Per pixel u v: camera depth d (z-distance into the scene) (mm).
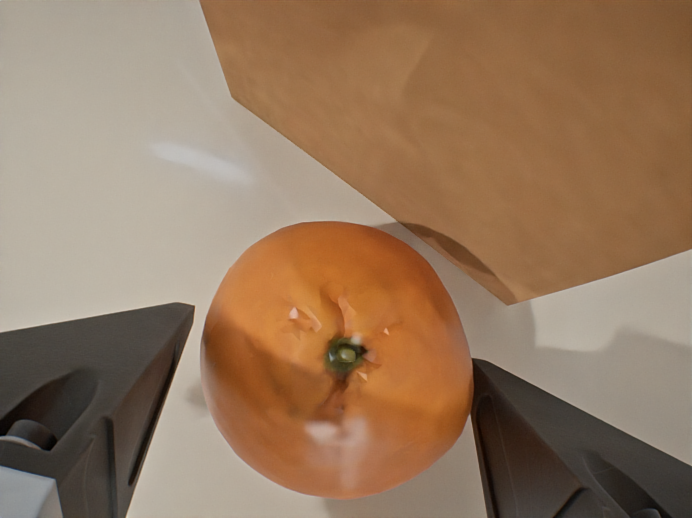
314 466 85
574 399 131
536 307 136
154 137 142
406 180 116
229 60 125
